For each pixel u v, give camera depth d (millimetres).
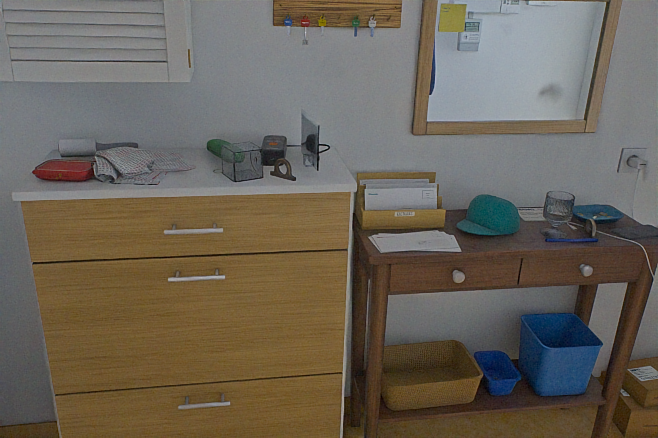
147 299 1525
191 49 1587
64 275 1466
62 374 1568
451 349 2096
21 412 2008
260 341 1624
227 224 1482
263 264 1538
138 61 1455
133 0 1523
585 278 1777
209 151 1682
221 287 1545
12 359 1929
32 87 1633
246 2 1635
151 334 1564
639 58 1875
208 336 1593
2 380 1952
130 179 1459
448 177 1926
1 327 1882
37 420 2029
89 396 1605
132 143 1657
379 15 1689
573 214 1903
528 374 2052
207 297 1549
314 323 1629
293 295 1586
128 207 1427
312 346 1656
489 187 1963
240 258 1522
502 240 1739
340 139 1822
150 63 1448
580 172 1994
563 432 2162
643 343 2319
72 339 1534
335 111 1787
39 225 1410
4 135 1668
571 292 2175
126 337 1556
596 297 2200
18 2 1365
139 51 1445
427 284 1700
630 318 1861
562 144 1945
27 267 1822
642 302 1843
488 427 2174
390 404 1901
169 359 1601
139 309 1532
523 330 2063
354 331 2001
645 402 2109
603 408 2010
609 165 2001
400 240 1707
